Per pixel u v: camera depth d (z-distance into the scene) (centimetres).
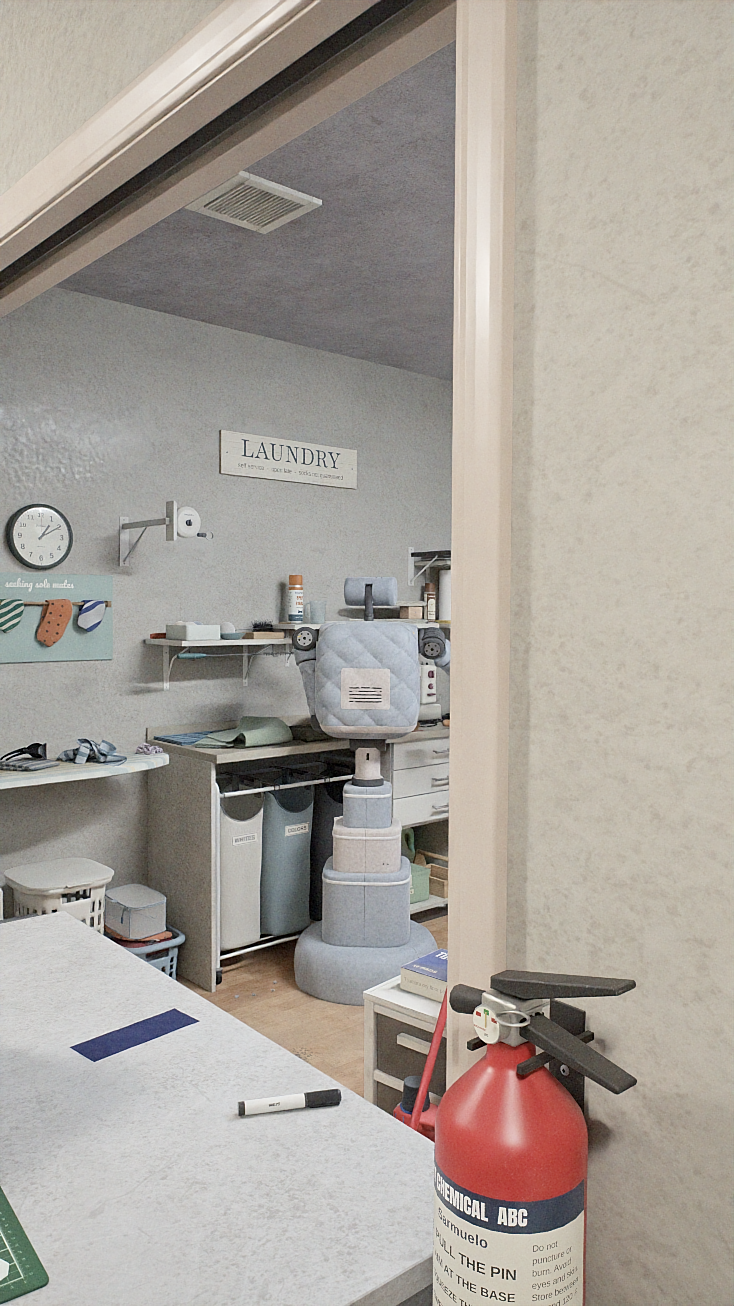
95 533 379.0
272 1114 122.7
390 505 483.9
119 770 342.7
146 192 137.4
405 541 491.7
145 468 392.5
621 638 67.5
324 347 446.5
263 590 433.8
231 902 378.4
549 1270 62.9
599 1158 69.9
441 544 509.4
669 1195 65.6
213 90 106.8
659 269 64.6
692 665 63.4
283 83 110.0
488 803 75.2
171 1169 110.5
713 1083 62.9
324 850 411.0
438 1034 239.5
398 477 486.9
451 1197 64.7
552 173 71.1
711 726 62.5
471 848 77.0
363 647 357.9
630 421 66.5
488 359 74.2
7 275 173.9
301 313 395.4
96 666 381.3
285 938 392.5
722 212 61.1
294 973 382.6
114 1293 90.5
